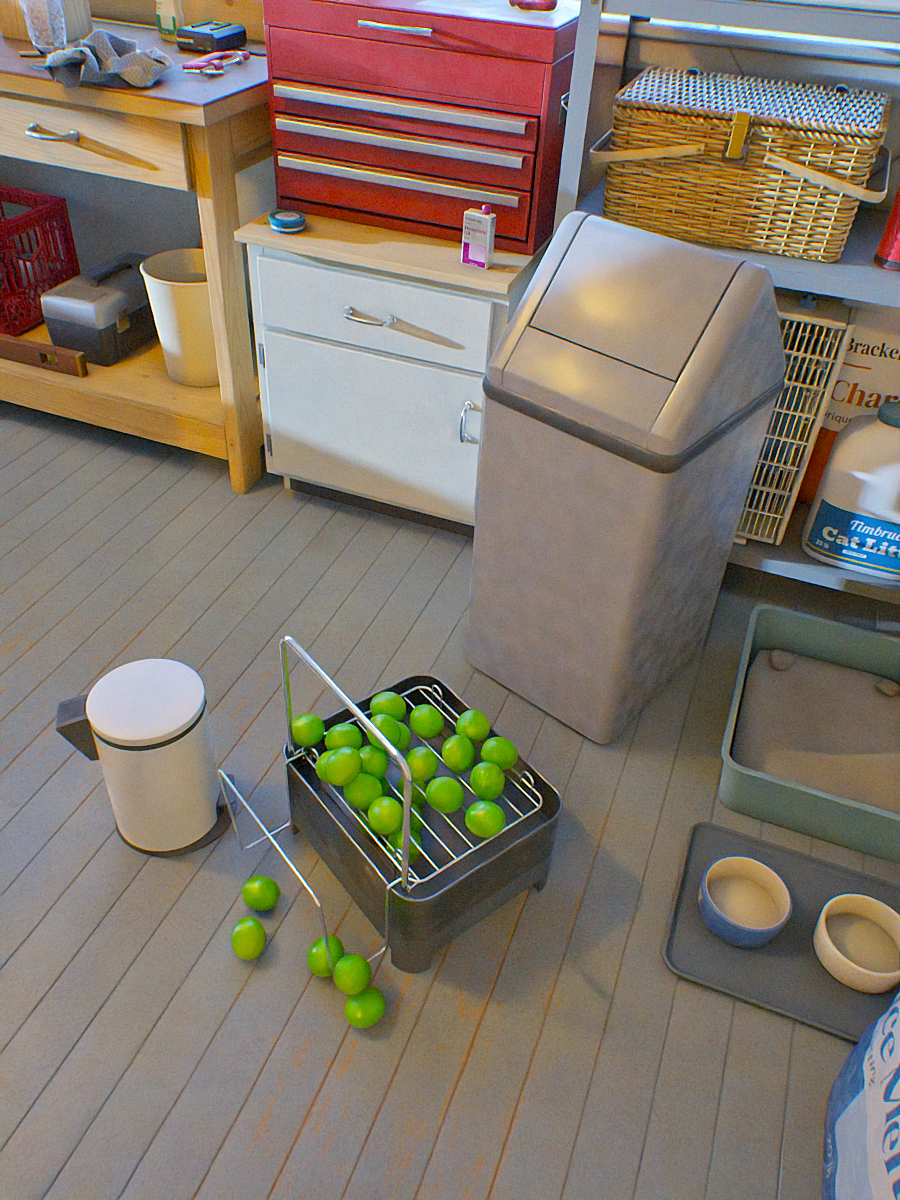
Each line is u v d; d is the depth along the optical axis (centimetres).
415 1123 123.9
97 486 233.4
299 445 215.2
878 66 182.6
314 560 214.7
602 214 181.3
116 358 242.1
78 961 138.7
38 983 136.0
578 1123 124.9
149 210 261.3
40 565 208.6
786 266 169.1
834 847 160.6
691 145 165.7
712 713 183.4
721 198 170.7
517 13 168.7
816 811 157.0
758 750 170.6
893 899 153.1
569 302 143.9
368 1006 130.6
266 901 143.5
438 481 206.7
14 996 134.4
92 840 154.7
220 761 168.5
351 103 177.1
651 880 153.8
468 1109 125.5
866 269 169.5
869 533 194.2
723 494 159.0
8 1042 129.6
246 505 230.3
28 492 230.0
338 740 144.2
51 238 261.9
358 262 181.0
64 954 139.5
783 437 190.4
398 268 178.7
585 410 140.3
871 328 197.3
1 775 164.0
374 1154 120.8
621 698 167.1
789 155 163.1
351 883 142.2
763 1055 132.9
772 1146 124.0
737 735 173.4
